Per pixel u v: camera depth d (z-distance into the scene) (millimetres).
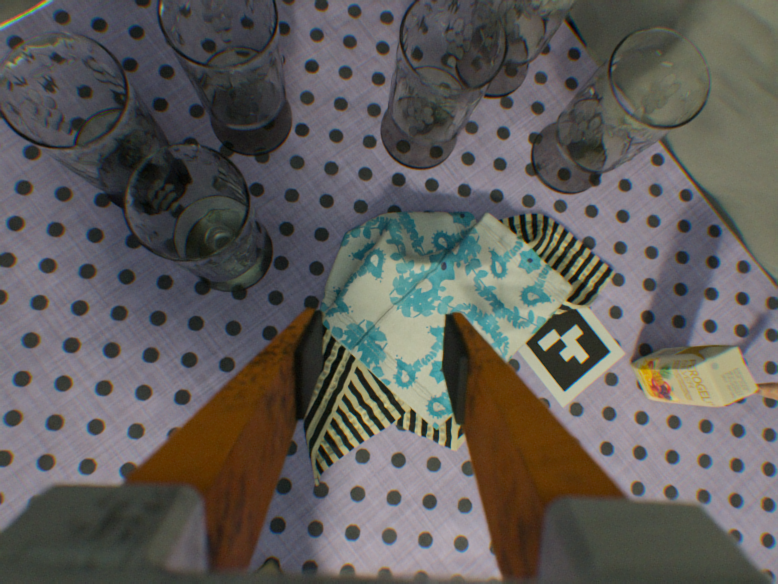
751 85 424
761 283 520
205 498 56
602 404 487
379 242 440
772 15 382
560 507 50
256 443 77
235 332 456
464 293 448
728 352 397
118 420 437
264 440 82
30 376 433
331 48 499
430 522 456
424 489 458
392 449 459
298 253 471
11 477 423
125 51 476
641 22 467
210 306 457
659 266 510
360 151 490
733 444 496
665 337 502
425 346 450
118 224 456
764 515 491
